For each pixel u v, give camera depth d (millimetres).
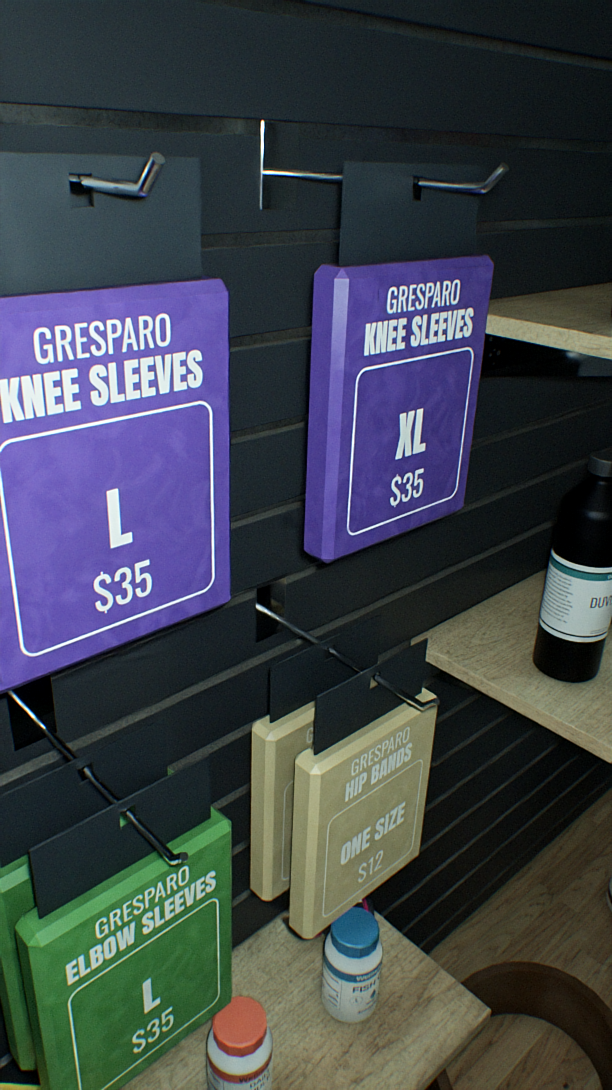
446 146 730
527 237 858
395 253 536
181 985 628
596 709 858
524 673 913
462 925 1435
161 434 441
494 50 748
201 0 532
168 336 423
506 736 1254
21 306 368
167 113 543
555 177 856
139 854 565
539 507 1077
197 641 728
